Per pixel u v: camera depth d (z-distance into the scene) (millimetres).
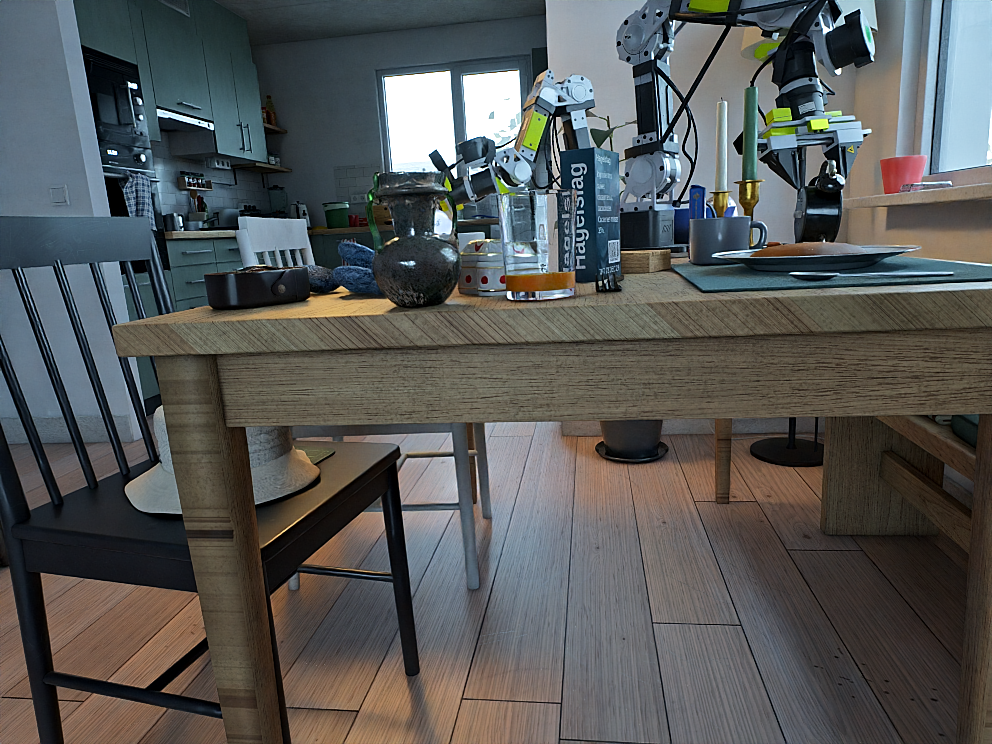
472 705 1167
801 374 565
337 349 578
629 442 2302
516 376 600
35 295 2860
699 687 1178
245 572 686
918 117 1921
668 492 2037
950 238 1685
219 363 638
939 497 1370
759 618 1370
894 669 1194
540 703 1162
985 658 593
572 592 1510
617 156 799
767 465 2209
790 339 560
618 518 1877
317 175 5743
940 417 1117
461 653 1314
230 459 660
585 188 743
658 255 865
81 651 1397
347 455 1131
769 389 571
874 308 508
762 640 1298
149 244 1206
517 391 603
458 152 1562
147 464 1148
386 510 1180
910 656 1226
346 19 5050
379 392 622
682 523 1822
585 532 1803
